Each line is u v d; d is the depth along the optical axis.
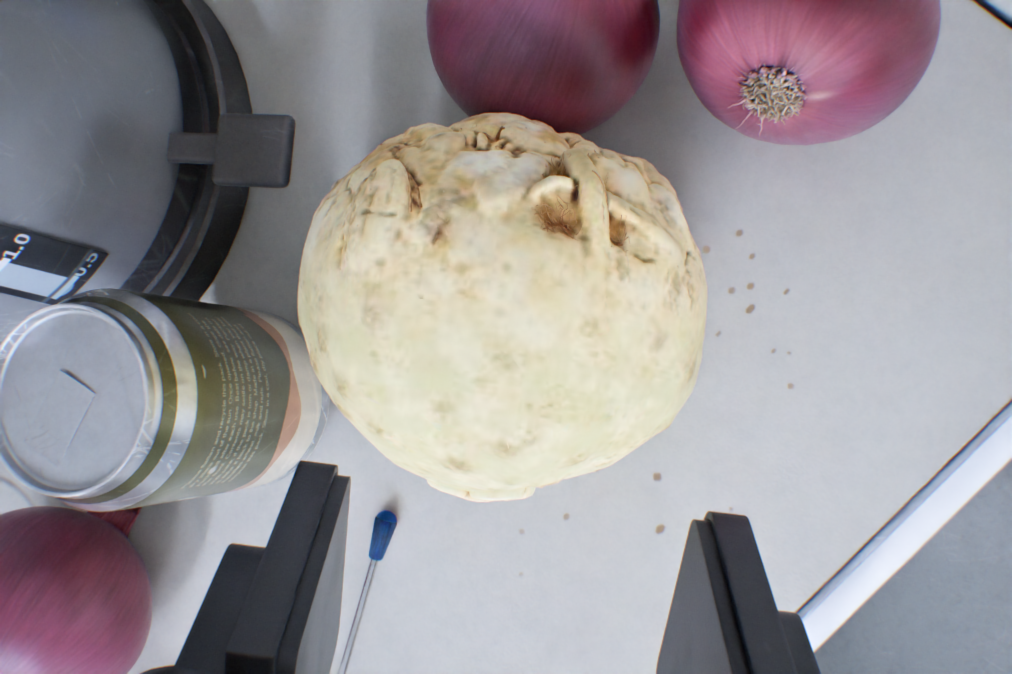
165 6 0.412
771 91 0.298
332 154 0.405
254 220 0.413
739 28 0.295
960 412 0.335
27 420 0.303
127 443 0.293
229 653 0.108
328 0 0.410
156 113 0.373
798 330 0.351
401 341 0.270
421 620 0.382
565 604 0.367
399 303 0.268
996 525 1.130
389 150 0.299
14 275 0.347
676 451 0.360
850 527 0.342
